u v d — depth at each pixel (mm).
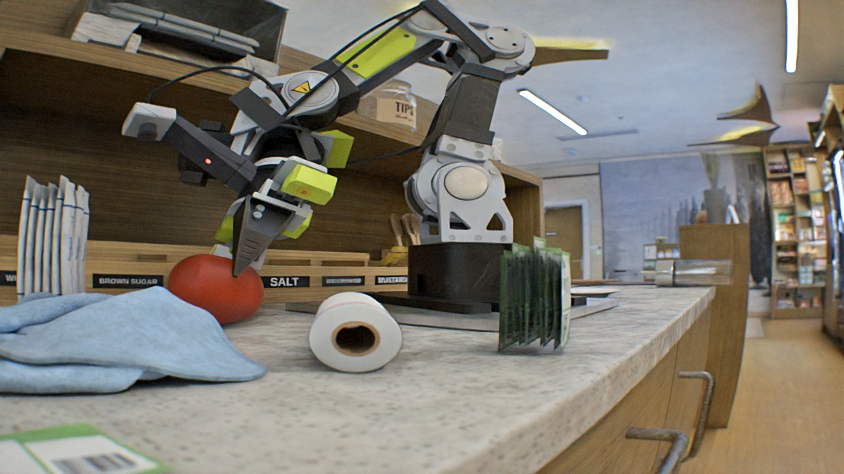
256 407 124
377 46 417
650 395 292
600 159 6790
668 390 368
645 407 282
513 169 923
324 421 116
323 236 809
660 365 315
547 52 3109
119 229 535
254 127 383
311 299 543
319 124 439
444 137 415
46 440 68
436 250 411
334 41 3150
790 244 5007
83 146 494
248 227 290
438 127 439
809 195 4673
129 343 140
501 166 885
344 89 407
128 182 546
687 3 2220
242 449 90
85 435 78
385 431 109
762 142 4881
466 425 114
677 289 700
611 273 6552
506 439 107
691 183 5945
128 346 137
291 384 155
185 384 142
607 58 3112
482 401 138
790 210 5036
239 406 124
